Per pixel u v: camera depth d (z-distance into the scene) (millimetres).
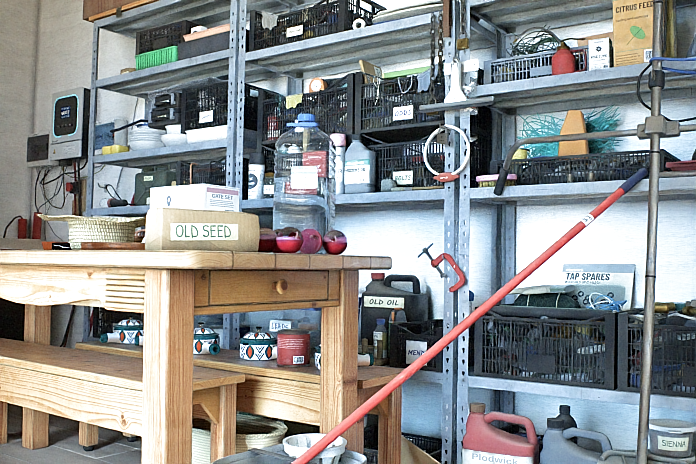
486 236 2775
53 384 2186
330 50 2898
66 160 4282
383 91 2702
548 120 2649
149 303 1478
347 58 3005
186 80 3578
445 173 2403
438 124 2561
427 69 2597
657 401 2015
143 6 3431
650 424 1959
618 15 2143
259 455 1814
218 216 1583
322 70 3249
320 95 2879
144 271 1513
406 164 2631
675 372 2030
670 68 1940
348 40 2722
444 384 2409
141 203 3587
